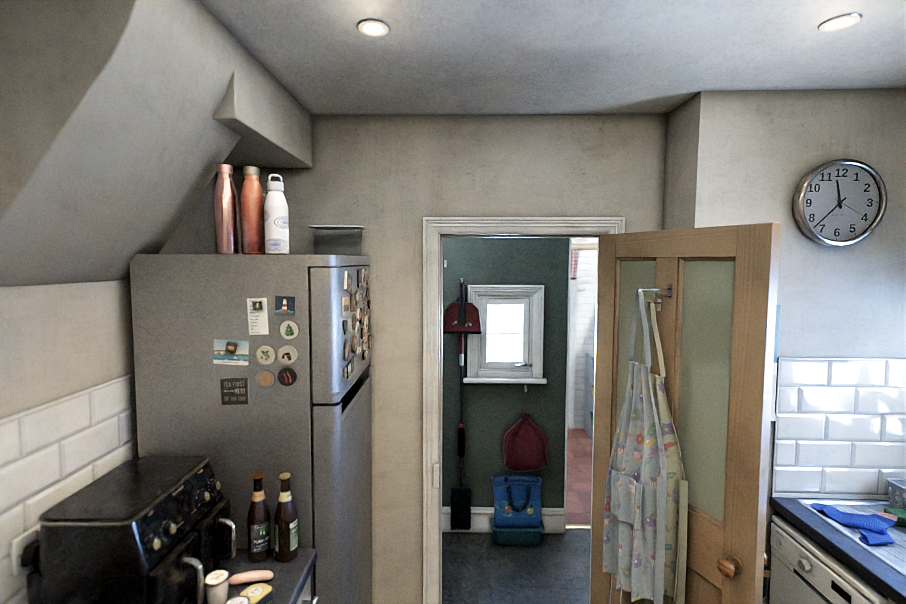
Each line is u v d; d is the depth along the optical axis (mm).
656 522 1570
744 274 1431
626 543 1723
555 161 2034
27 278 1138
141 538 1115
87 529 1096
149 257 1446
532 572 2733
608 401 2003
